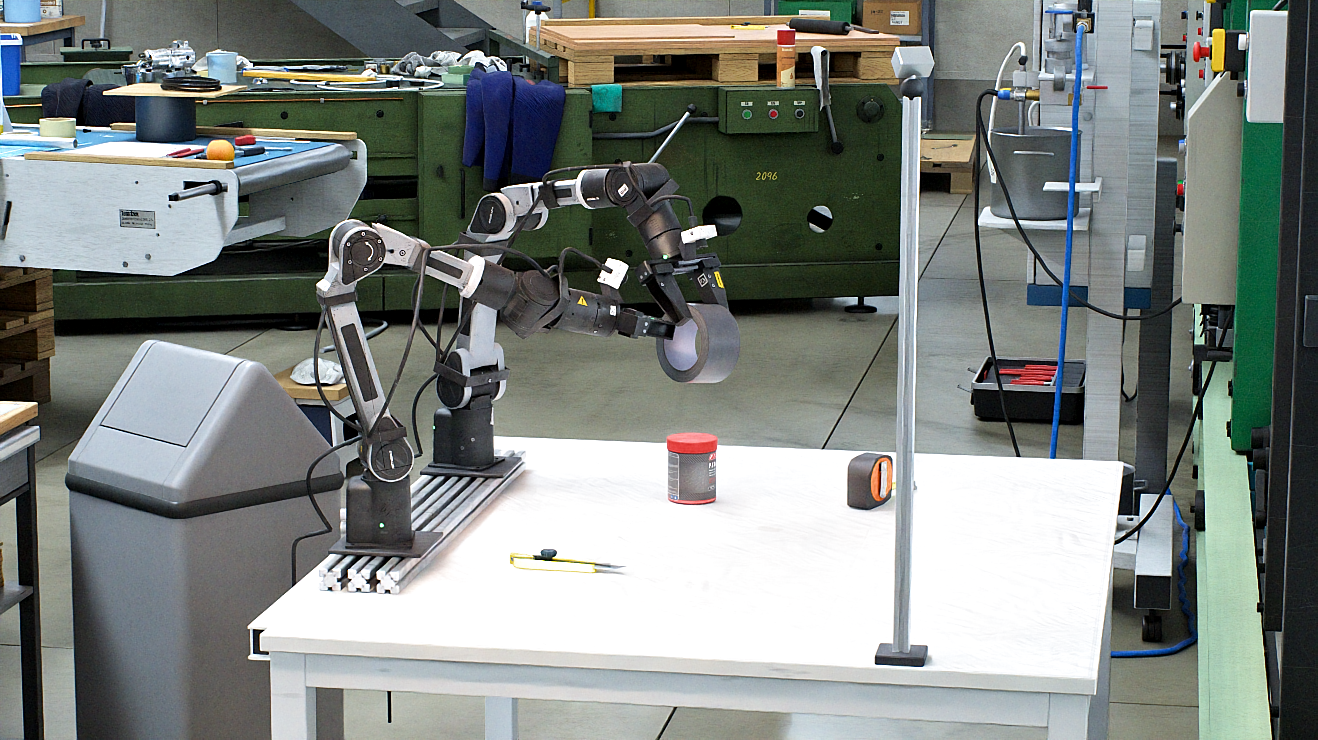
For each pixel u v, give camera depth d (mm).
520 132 10590
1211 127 5946
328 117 10649
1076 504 4606
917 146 3647
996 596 4072
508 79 10603
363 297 10739
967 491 4689
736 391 9653
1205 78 7819
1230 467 5798
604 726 6165
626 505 4586
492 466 4678
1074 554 4300
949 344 10501
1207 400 6477
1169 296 7677
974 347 10446
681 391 9649
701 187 10965
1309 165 3692
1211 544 5173
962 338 10619
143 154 8612
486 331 4638
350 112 10661
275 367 10023
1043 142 6857
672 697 3799
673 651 3803
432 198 10630
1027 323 10929
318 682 3876
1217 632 4607
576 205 10739
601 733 6119
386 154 10707
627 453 4950
